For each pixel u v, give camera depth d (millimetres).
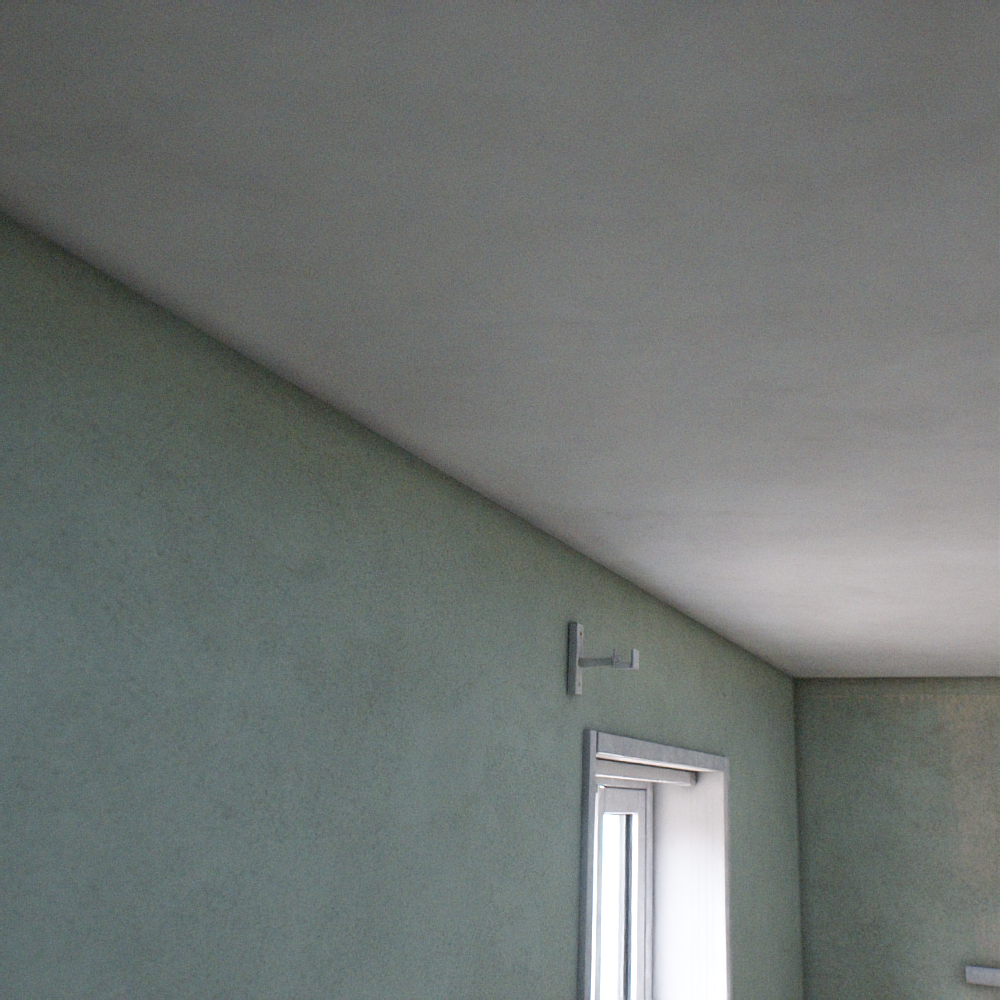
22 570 907
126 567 1014
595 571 2163
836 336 1079
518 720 1773
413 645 1485
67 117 781
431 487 1570
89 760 955
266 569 1205
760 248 916
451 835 1536
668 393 1253
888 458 1445
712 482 1593
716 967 2773
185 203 890
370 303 1058
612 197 849
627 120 752
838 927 3659
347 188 855
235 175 845
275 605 1214
